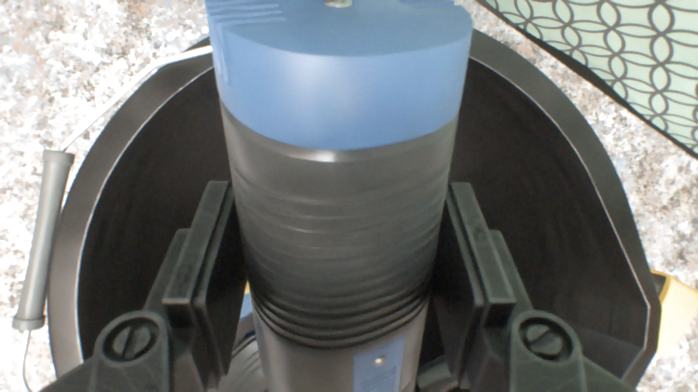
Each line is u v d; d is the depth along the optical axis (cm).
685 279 53.4
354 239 8.8
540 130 26.2
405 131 7.8
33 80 48.6
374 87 7.1
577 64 145.6
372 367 11.3
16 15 48.4
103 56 49.0
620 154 52.7
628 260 25.2
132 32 49.1
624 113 52.7
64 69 48.8
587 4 42.4
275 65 6.8
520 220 33.4
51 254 23.3
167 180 29.4
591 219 26.4
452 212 10.4
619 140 52.7
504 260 10.1
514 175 31.6
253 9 8.1
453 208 10.5
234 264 10.8
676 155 53.2
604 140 52.6
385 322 10.6
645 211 53.0
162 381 7.1
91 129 49.0
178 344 8.3
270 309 10.6
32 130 48.6
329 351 10.5
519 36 51.8
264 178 8.2
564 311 29.6
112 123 23.4
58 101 48.8
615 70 49.7
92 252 24.2
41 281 23.2
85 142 49.0
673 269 53.3
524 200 32.0
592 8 42.6
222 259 9.7
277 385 12.3
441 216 10.4
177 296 8.2
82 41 48.8
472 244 9.4
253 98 7.4
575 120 24.9
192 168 31.8
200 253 9.0
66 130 48.8
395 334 11.0
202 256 9.0
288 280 9.5
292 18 7.7
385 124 7.5
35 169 48.7
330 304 9.7
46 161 22.9
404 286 10.3
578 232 27.8
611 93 146.4
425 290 11.2
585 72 145.8
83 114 48.9
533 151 28.1
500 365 8.2
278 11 8.0
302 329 10.2
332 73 6.8
